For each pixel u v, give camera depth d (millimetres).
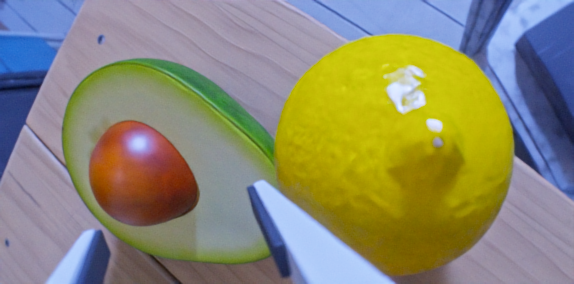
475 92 89
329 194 92
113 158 132
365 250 94
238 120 130
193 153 138
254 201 97
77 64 208
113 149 133
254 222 139
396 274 103
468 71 92
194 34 185
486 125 87
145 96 136
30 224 221
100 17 203
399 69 89
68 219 211
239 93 179
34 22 1398
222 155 134
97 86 141
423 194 84
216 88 140
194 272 187
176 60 188
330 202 93
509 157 94
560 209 139
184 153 139
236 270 180
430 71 89
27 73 776
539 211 142
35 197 219
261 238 141
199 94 129
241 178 135
